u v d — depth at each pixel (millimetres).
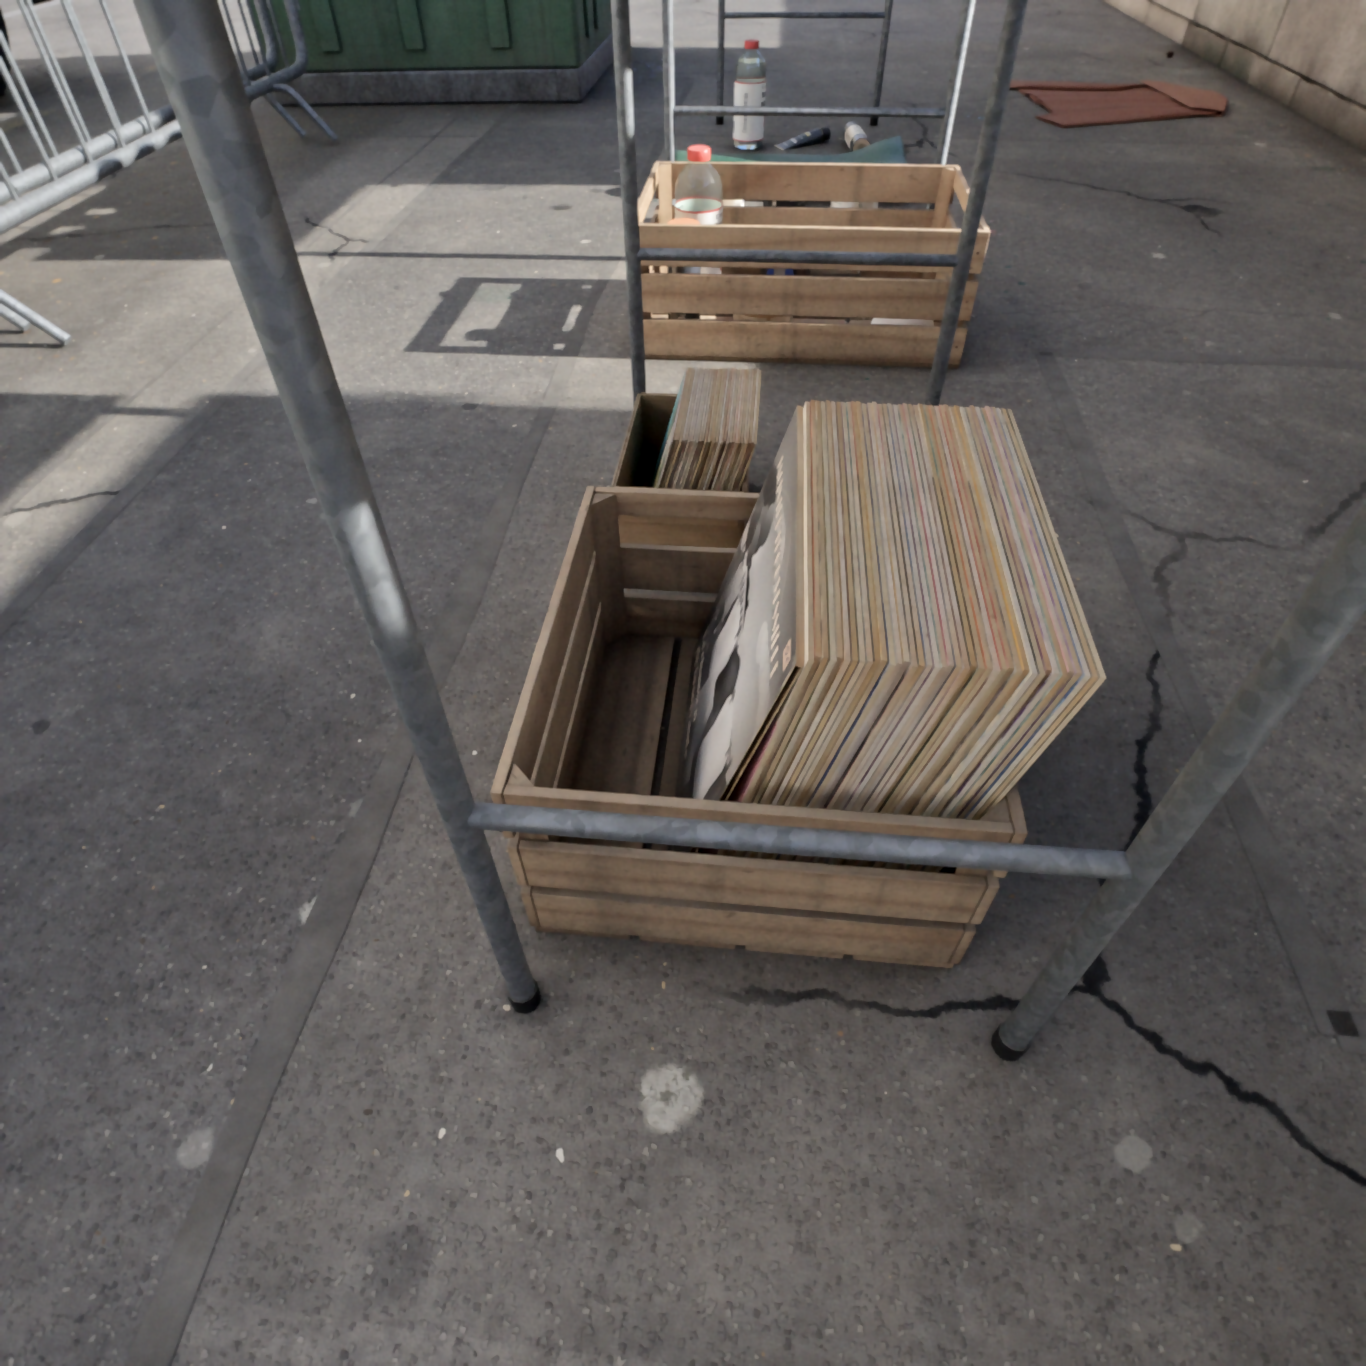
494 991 678
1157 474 1179
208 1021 664
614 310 1609
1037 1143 590
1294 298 1601
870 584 534
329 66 2833
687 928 680
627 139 991
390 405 1365
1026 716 504
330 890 744
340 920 724
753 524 765
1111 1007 657
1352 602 297
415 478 1210
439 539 1106
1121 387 1359
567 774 781
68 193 1753
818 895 620
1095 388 1357
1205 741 375
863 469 626
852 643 496
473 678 926
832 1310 526
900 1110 608
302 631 986
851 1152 590
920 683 494
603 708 880
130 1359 513
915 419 679
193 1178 585
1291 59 2695
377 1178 584
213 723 887
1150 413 1299
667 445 973
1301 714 863
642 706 880
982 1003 662
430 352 1499
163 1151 598
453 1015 665
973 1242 550
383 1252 553
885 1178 578
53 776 842
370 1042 651
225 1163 591
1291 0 2707
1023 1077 622
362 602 353
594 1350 515
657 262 1337
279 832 789
